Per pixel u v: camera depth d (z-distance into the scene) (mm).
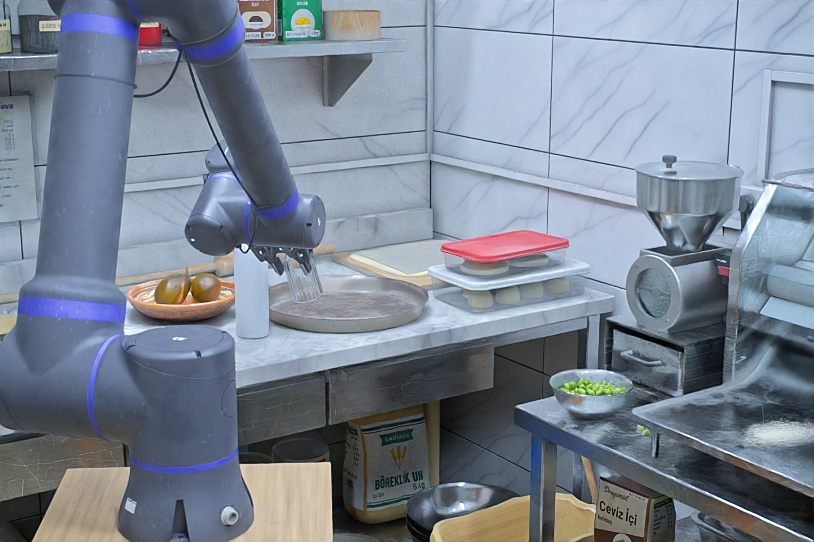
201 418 1826
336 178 3625
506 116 3474
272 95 3460
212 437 1842
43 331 1868
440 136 3738
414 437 3604
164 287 2978
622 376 2535
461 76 3616
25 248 3163
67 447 2472
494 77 3494
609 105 3138
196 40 1957
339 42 3237
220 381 1836
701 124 2900
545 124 3345
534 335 3095
